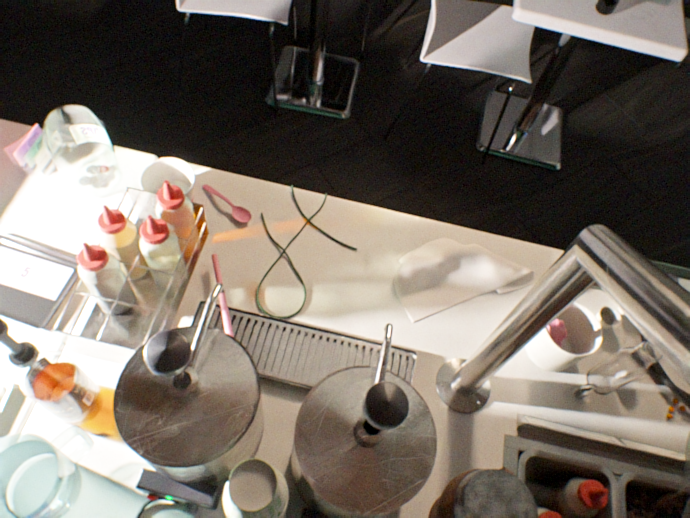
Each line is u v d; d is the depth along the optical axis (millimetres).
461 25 2241
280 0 2186
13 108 2351
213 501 814
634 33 1803
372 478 711
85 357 976
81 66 2512
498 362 840
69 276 1046
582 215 2378
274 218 1164
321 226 1166
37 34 2585
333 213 1185
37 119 2335
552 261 1182
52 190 1142
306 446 726
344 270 1118
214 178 1199
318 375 1002
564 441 988
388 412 597
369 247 1152
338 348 1020
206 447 712
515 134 2540
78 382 820
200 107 2462
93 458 896
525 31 2248
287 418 960
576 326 1054
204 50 2646
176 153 2320
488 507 755
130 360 764
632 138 2645
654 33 1814
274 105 2449
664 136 2675
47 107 2373
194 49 2642
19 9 2656
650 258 2301
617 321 1096
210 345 779
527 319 716
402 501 709
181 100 2472
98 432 917
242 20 2782
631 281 462
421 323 1077
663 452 973
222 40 2694
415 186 2363
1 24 2593
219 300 1057
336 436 731
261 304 1062
